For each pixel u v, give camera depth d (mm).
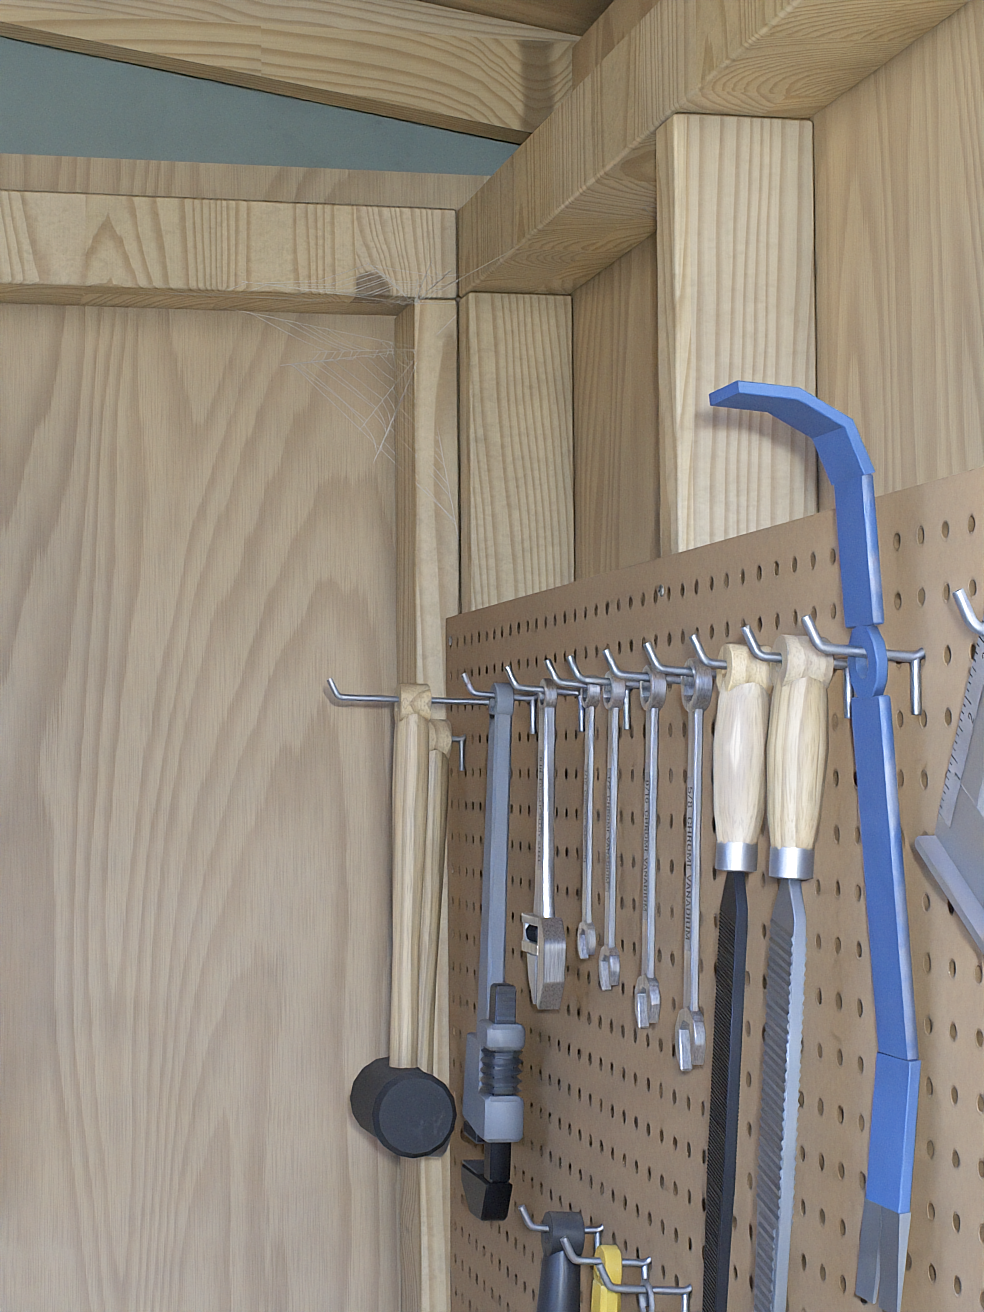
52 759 2029
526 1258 1690
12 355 2034
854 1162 1092
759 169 1455
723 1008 1152
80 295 2001
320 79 1971
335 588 2087
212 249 1985
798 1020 1064
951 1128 989
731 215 1450
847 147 1413
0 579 2025
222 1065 2050
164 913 2044
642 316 1818
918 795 1022
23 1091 2013
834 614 1133
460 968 1929
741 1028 1140
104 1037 2029
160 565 2055
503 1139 1605
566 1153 1584
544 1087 1641
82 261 1962
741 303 1449
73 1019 2024
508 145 2136
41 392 2038
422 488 2016
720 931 1163
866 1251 1016
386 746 2091
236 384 2075
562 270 1915
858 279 1396
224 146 2081
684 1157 1337
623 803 1455
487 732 1809
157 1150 2035
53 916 2024
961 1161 979
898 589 1043
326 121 2101
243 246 1991
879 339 1366
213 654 2062
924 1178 1016
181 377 2065
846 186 1415
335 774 2081
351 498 2093
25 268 1951
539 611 1655
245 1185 2050
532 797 1674
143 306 2052
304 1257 2059
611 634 1481
